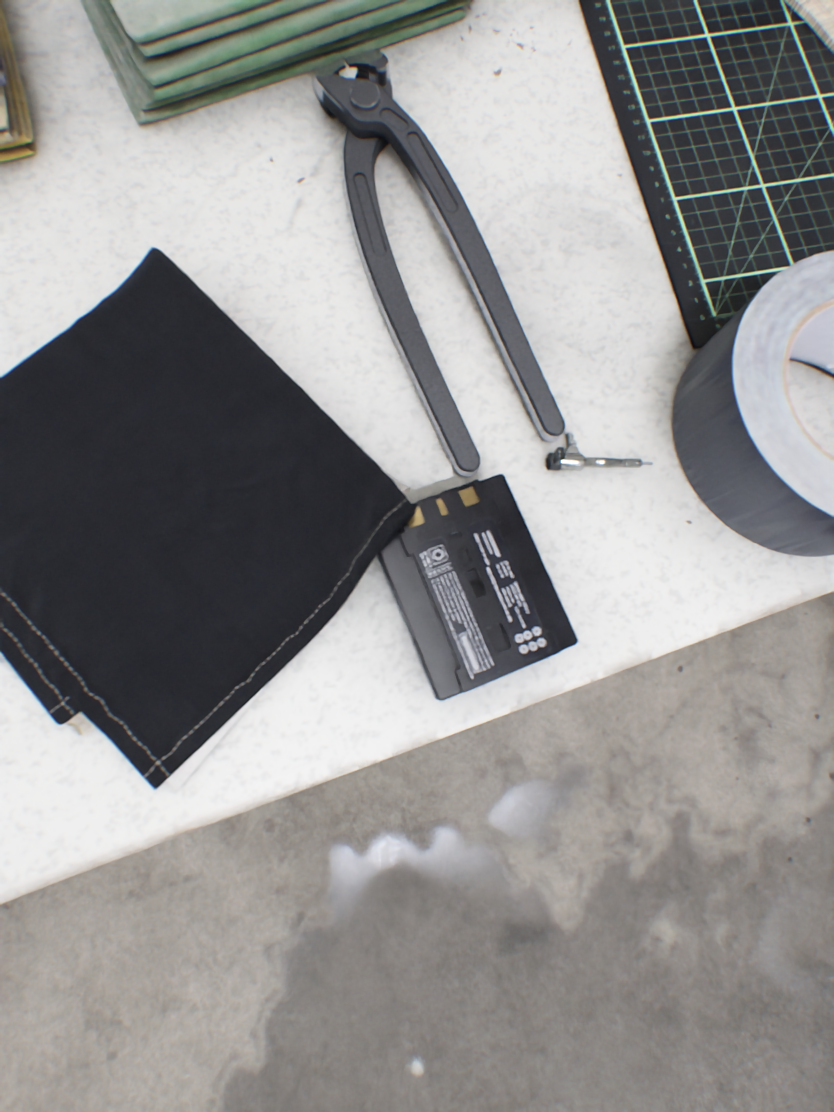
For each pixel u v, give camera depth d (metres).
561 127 0.318
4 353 0.275
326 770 0.244
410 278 0.294
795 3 0.335
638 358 0.291
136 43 0.270
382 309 0.282
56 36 0.314
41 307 0.281
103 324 0.263
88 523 0.252
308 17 0.286
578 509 0.273
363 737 0.248
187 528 0.253
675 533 0.273
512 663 0.229
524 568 0.241
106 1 0.287
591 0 0.333
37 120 0.302
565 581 0.266
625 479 0.277
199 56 0.280
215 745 0.242
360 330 0.287
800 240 0.306
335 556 0.250
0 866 0.231
